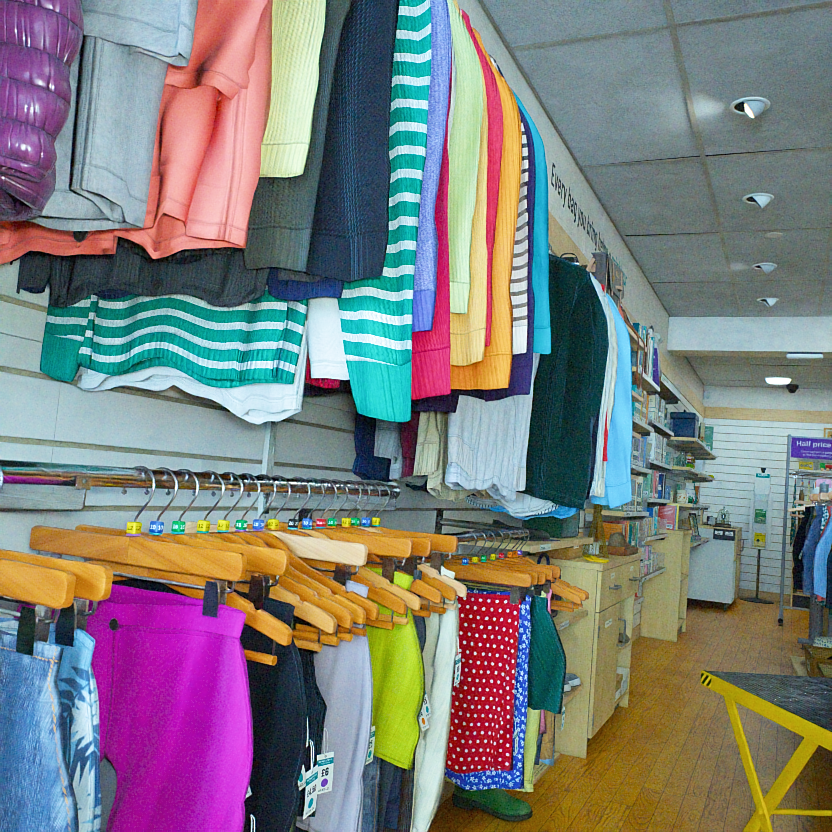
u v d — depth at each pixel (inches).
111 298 45.19
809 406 406.40
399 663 54.47
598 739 149.74
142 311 45.65
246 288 40.12
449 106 44.37
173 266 42.03
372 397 39.41
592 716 138.54
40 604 29.48
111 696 40.40
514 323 57.18
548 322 61.48
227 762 37.13
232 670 37.52
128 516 57.44
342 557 49.75
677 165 164.62
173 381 45.95
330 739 48.86
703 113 142.16
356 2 38.04
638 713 170.20
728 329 291.14
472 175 49.21
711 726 165.36
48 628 29.75
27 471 34.82
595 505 156.61
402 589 53.06
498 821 109.47
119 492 56.57
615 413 97.08
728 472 417.07
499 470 78.58
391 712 54.29
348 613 44.23
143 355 45.28
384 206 36.52
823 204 179.41
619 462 96.57
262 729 40.85
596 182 177.05
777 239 204.37
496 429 77.08
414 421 70.87
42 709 28.92
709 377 398.40
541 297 61.94
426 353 43.65
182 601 39.76
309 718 47.72
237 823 36.52
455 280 48.37
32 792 28.63
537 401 89.97
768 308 275.29
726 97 135.84
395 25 37.41
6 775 29.01
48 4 23.26
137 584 45.22
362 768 47.51
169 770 38.35
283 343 42.03
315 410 79.22
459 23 50.18
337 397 82.94
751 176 167.16
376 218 36.39
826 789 134.15
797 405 408.53
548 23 118.64
